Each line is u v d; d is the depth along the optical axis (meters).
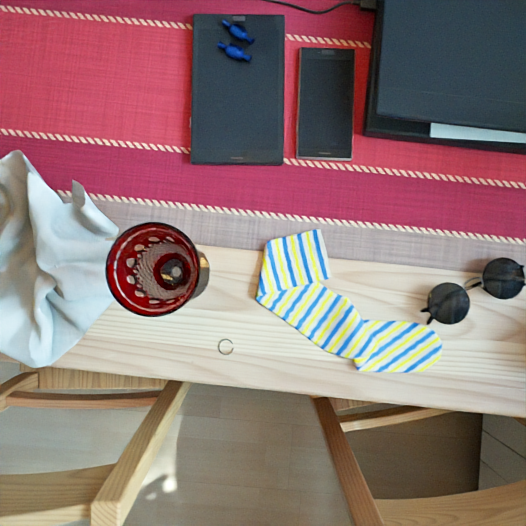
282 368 0.535
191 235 0.540
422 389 0.534
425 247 0.539
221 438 1.270
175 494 1.263
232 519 1.260
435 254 0.539
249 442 1.269
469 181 0.544
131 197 0.543
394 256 0.539
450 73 0.482
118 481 0.467
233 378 0.535
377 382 0.534
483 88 0.479
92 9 0.553
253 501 1.262
